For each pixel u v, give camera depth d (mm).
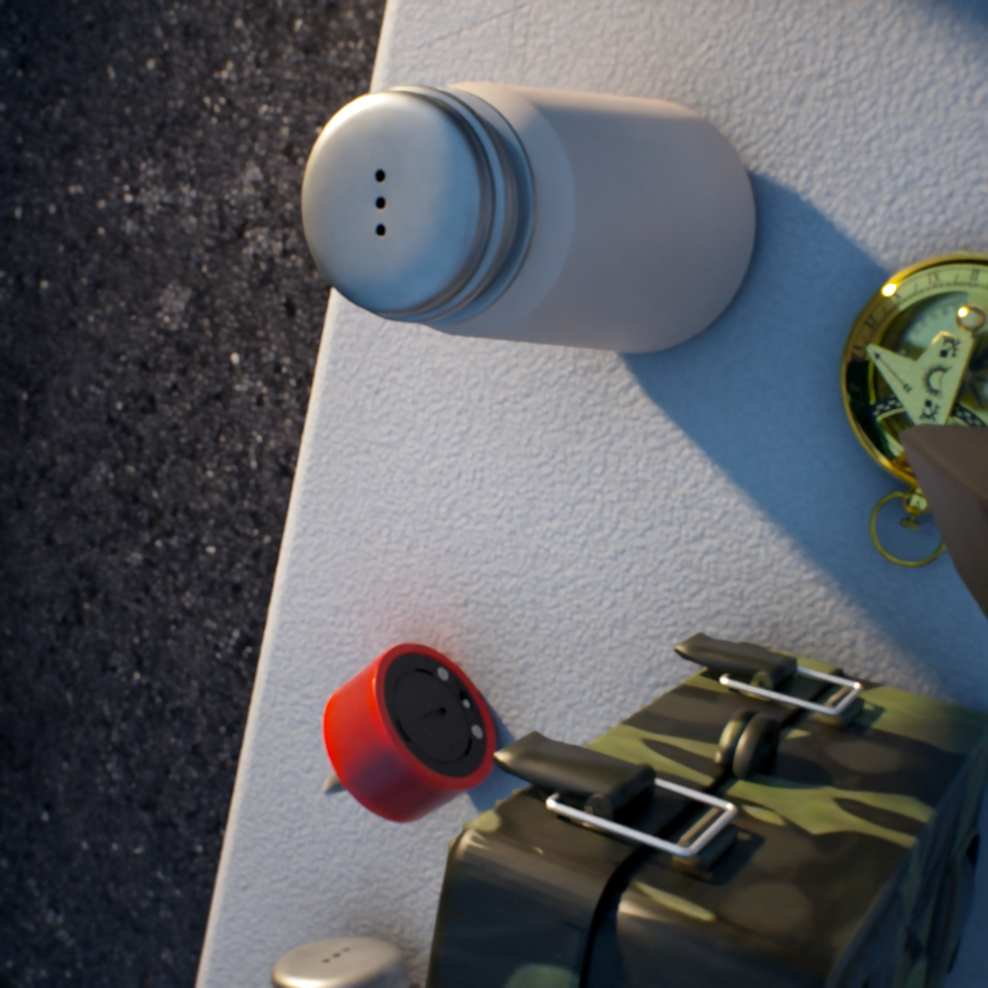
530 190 222
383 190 218
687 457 315
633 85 310
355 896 385
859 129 285
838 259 291
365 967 353
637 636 328
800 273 296
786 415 302
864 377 277
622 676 332
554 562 337
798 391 300
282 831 396
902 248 284
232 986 415
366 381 359
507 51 325
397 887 377
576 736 341
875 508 289
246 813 402
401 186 216
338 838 386
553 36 318
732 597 314
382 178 244
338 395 364
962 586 287
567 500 333
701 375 311
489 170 214
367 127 218
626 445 323
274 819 397
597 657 335
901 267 285
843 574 300
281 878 399
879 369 273
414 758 321
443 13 332
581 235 234
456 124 212
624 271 252
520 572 343
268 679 391
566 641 339
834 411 296
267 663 391
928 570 291
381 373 356
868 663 300
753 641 313
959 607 288
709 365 310
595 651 335
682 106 304
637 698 331
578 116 243
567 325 255
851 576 299
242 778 402
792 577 306
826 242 292
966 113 274
